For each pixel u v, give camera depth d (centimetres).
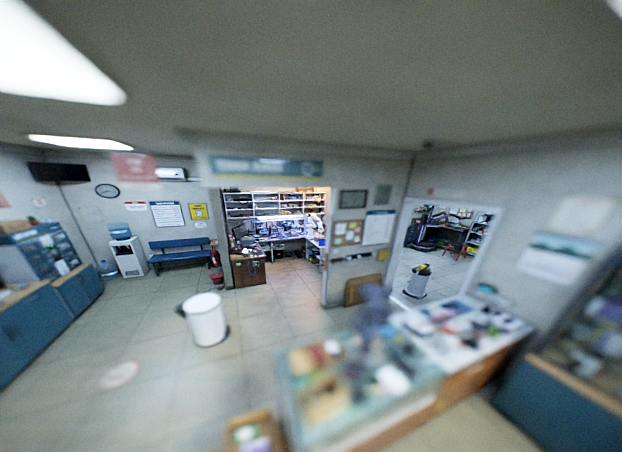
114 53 56.2
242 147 172.0
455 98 81.5
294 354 133.4
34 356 202.3
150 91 81.2
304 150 191.3
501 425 159.6
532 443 149.0
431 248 542.1
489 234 183.1
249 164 179.0
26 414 160.0
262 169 184.8
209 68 62.9
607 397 117.7
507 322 160.7
